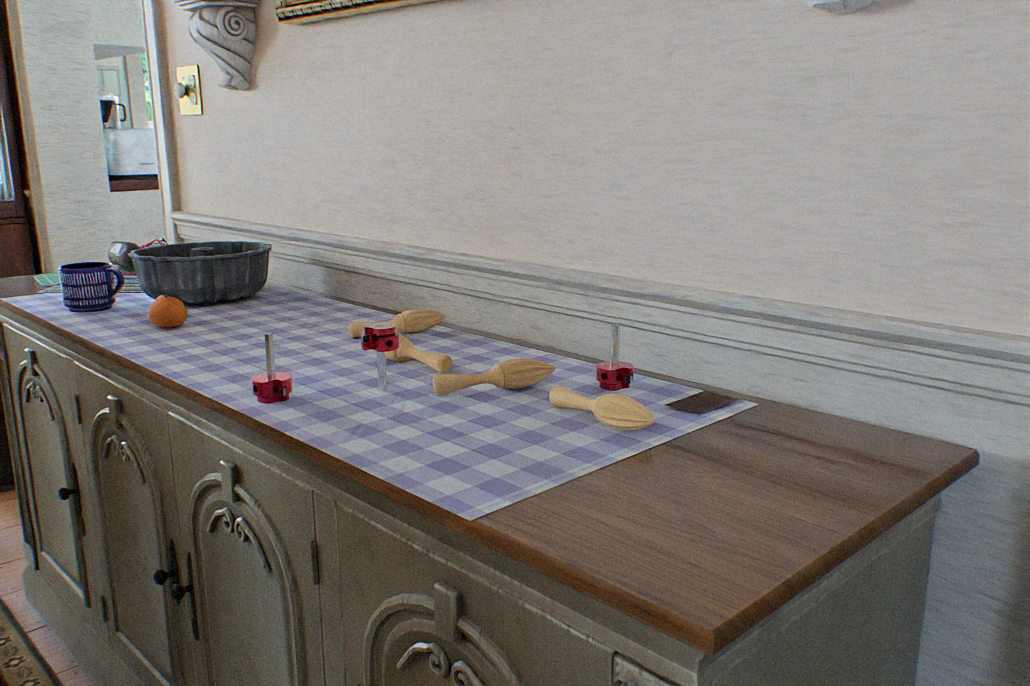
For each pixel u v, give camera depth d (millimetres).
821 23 971
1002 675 949
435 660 871
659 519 744
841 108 971
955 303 919
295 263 1888
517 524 735
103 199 3167
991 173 873
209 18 1802
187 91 2109
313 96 1727
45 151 3009
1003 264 879
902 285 955
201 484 1227
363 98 1609
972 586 956
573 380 1153
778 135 1030
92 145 3110
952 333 898
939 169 907
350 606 993
